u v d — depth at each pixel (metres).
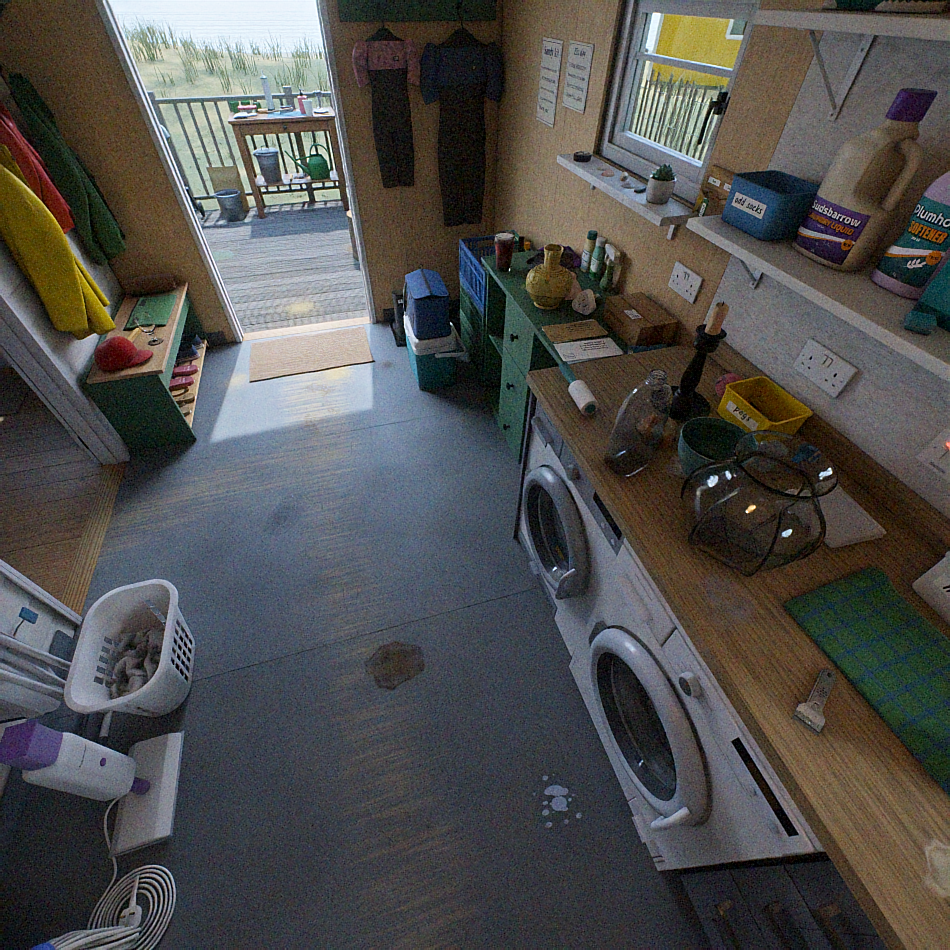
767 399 1.256
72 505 2.213
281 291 3.751
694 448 1.150
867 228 0.897
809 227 0.992
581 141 1.949
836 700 0.770
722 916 0.958
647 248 1.686
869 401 1.058
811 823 0.679
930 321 0.782
